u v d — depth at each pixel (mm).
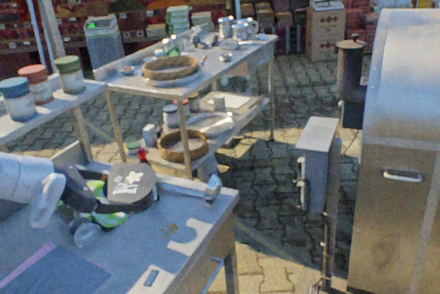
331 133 1497
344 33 4960
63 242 1057
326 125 1558
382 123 1389
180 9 5116
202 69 2304
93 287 908
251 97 3127
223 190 1205
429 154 1369
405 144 1384
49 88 1111
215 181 1128
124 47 5631
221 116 2842
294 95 4051
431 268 1583
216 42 2825
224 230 1152
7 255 1030
